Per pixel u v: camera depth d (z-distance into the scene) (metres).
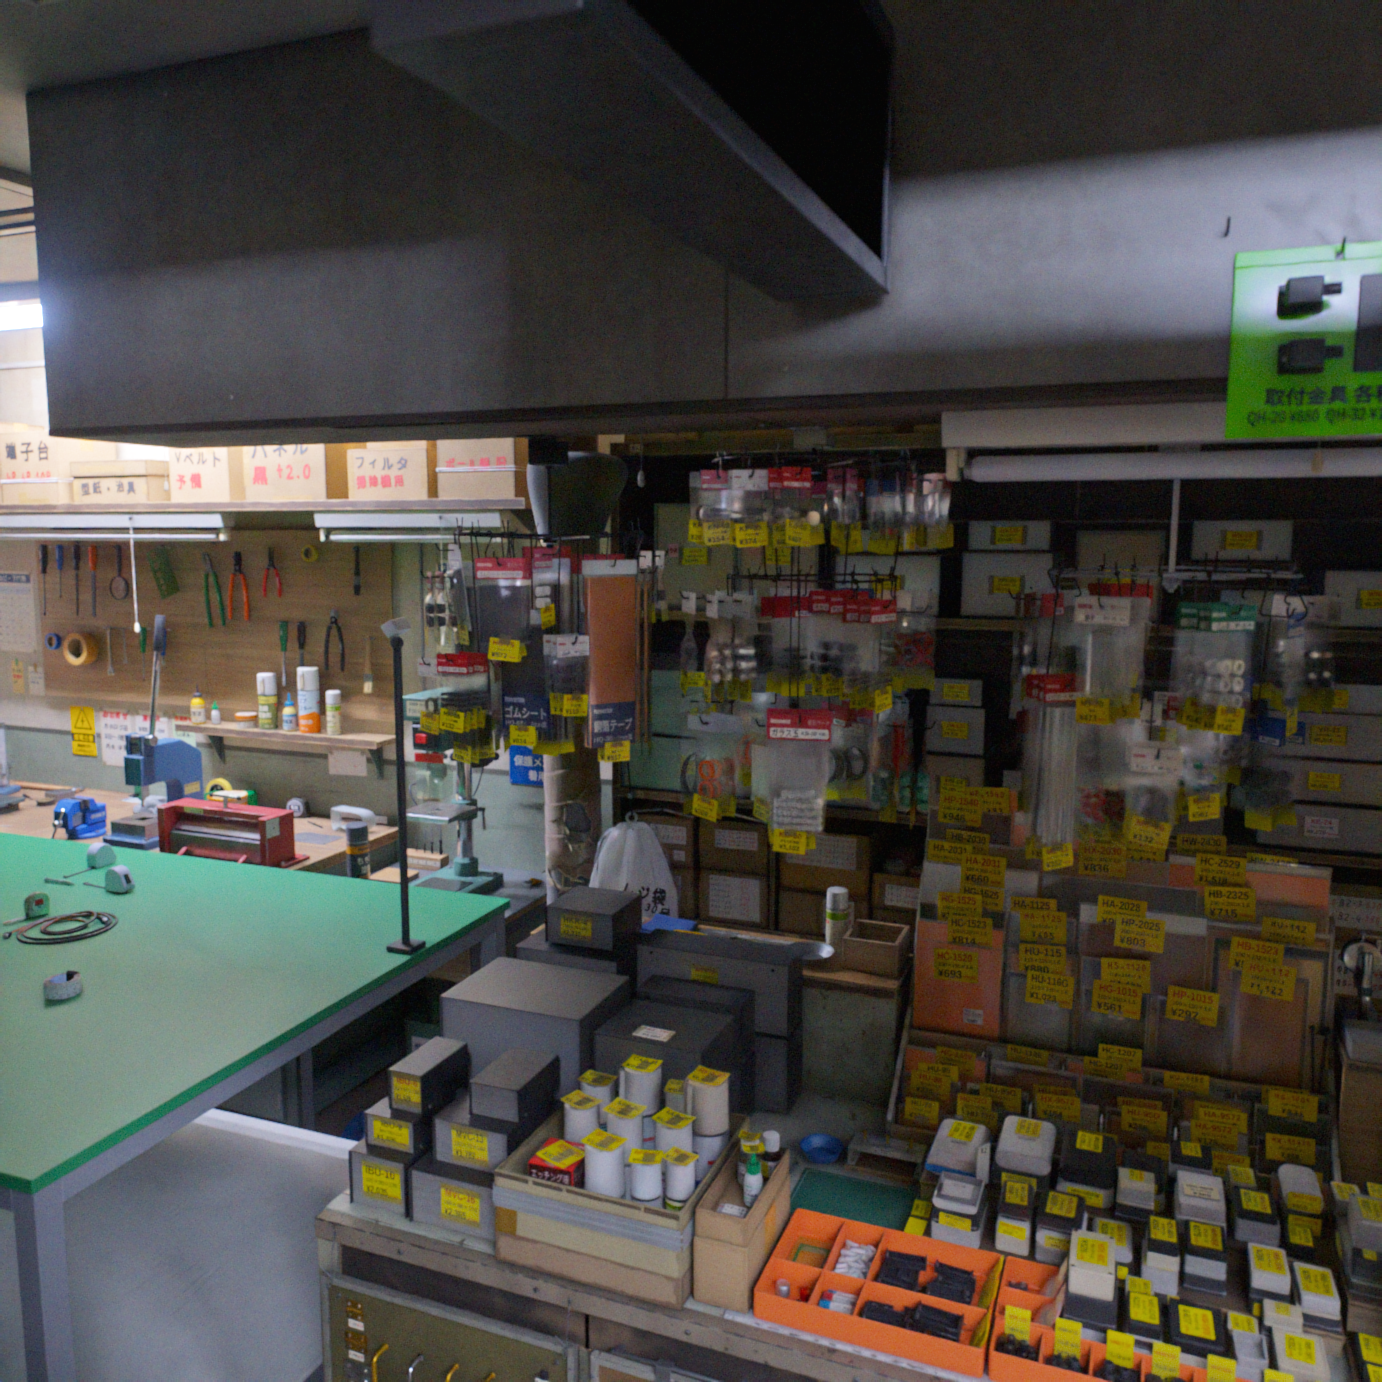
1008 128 1.317
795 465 1.718
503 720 1.908
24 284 3.290
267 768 3.873
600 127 0.800
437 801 3.629
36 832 3.575
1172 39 1.245
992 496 2.872
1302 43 1.200
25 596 4.203
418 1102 1.774
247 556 3.765
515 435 1.877
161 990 2.198
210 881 2.887
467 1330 1.660
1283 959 1.874
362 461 3.295
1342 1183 1.661
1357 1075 1.759
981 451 2.705
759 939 2.294
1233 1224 1.637
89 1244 2.521
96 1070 1.870
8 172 2.248
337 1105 3.607
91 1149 1.642
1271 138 1.221
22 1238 1.588
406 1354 1.710
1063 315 1.319
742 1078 1.991
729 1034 1.942
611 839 2.878
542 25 0.640
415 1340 1.700
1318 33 1.194
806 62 1.018
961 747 2.667
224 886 2.846
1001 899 2.037
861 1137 1.913
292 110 1.676
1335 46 1.190
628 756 1.865
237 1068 1.911
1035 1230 1.675
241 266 1.744
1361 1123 1.765
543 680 1.877
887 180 1.314
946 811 2.122
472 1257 1.661
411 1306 1.689
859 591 1.889
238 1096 3.335
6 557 4.217
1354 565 2.594
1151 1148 1.826
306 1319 2.282
